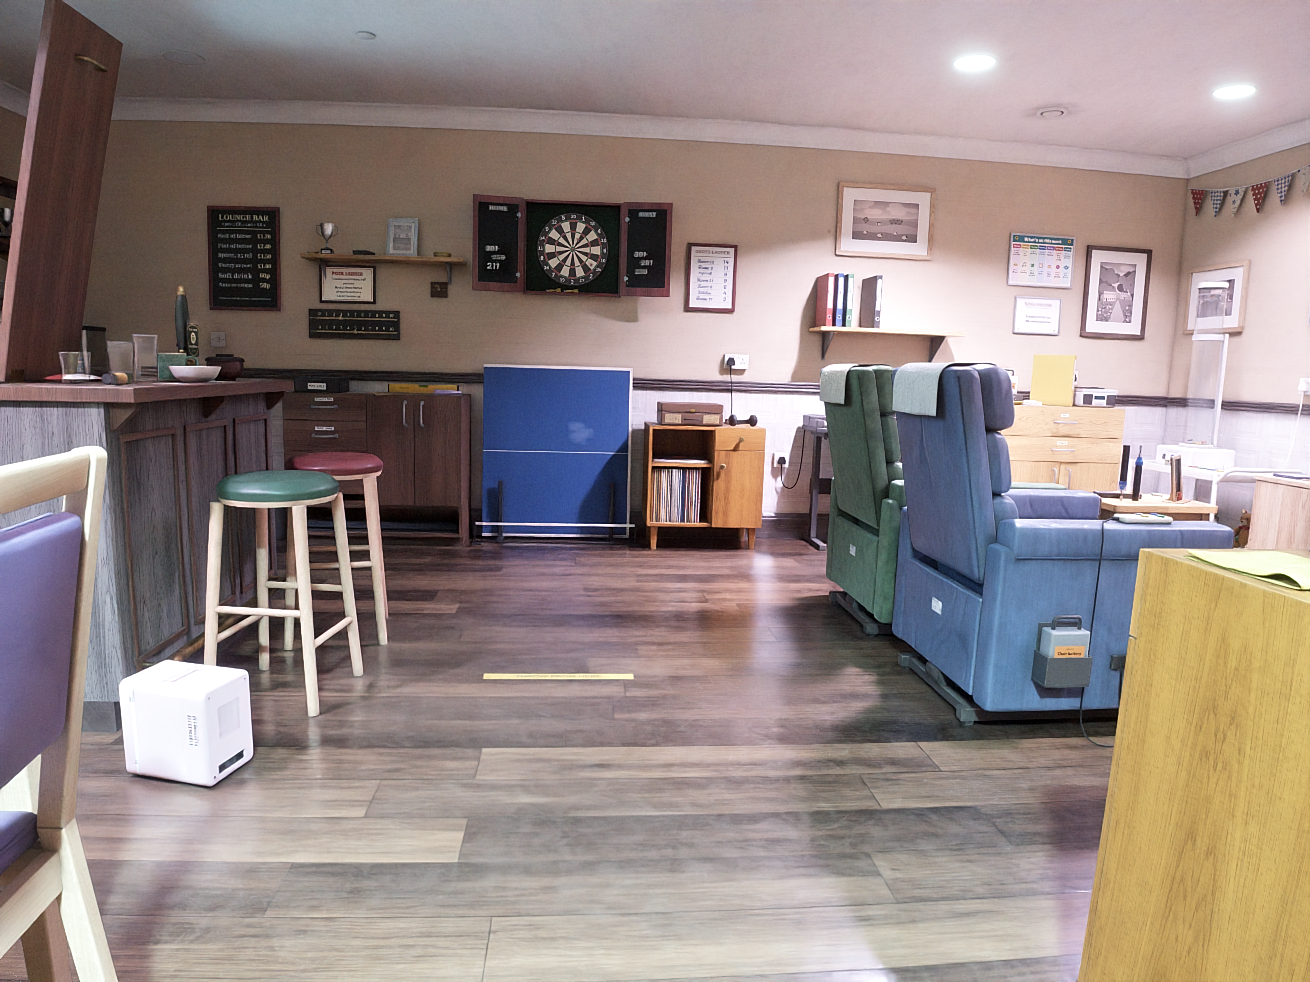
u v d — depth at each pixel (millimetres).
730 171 4870
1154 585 1096
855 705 2570
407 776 2033
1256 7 2930
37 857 945
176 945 1385
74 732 954
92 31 2225
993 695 2300
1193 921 994
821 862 1720
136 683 1914
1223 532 2285
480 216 4633
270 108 4556
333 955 1388
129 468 2198
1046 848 1780
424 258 4629
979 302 5118
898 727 2412
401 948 1415
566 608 3536
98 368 4536
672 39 3577
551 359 4942
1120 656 2301
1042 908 1568
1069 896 1606
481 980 1347
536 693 2595
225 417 2820
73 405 2056
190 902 1504
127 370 4733
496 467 4866
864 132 4817
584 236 4828
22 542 773
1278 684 884
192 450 2575
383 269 4781
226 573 2850
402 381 4885
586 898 1579
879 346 5104
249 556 3056
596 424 4898
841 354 5090
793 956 1429
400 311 4824
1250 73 3568
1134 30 3225
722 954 1431
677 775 2089
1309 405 4190
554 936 1465
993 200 5031
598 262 4857
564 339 4932
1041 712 2453
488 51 3766
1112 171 5064
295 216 4693
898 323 5093
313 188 4679
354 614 2642
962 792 2029
